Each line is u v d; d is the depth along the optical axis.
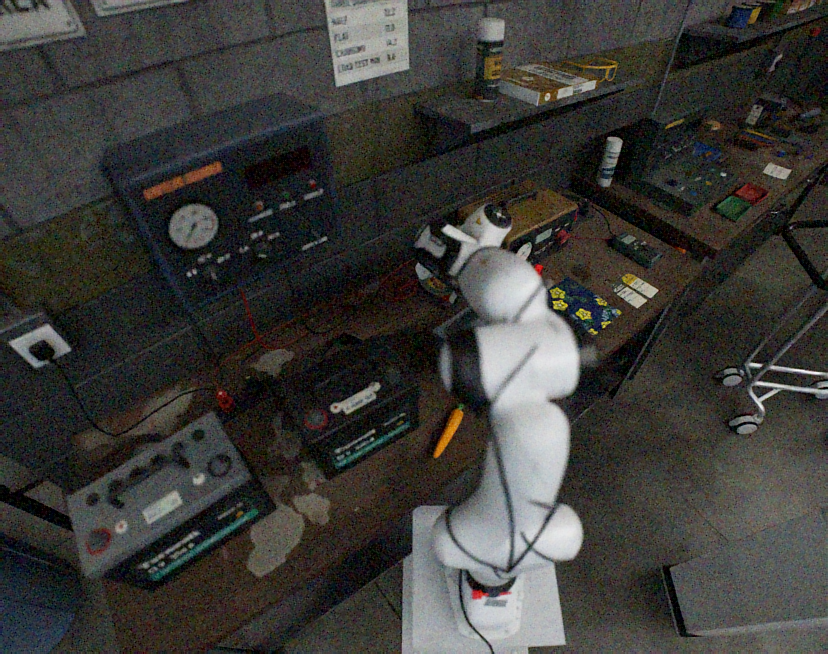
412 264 1.438
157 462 0.746
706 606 1.244
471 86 1.145
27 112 0.609
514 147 1.421
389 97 1.019
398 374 0.885
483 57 0.972
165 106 0.733
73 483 1.122
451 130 1.120
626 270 1.389
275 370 1.159
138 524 0.669
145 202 0.634
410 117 1.095
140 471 0.734
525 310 0.567
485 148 1.340
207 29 0.693
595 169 1.773
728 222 1.496
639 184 1.621
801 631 1.009
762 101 2.014
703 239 1.423
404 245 1.399
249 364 1.176
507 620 0.818
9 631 1.182
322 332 1.224
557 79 1.093
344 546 0.845
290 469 0.965
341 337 1.185
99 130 0.688
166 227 0.670
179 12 0.652
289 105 0.764
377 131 1.063
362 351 0.935
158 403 1.095
